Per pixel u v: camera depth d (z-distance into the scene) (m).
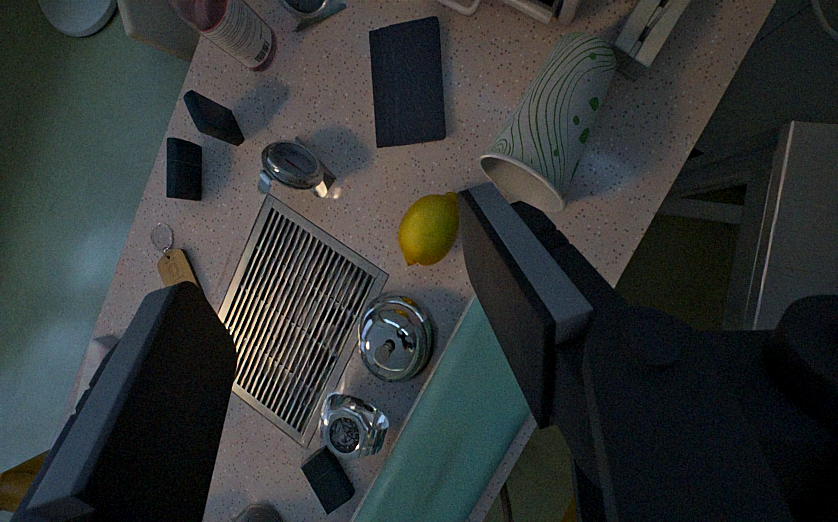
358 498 0.381
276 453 0.397
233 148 0.389
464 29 0.338
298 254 0.381
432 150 0.349
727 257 0.955
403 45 0.342
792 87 0.584
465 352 0.297
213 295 0.402
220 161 0.392
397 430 0.370
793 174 0.370
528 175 0.331
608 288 0.051
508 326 0.060
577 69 0.268
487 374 0.294
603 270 0.326
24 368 1.424
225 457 0.409
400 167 0.356
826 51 0.502
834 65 0.513
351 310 0.373
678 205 0.847
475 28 0.336
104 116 1.297
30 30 1.339
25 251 1.394
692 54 0.305
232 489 0.410
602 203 0.324
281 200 0.381
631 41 0.286
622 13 0.313
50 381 1.403
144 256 0.417
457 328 0.311
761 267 0.383
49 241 1.370
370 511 0.321
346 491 0.370
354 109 0.362
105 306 0.430
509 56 0.332
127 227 1.302
